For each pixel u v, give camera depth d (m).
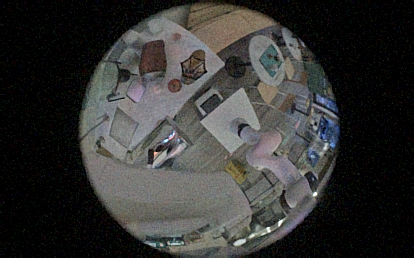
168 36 0.248
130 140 0.453
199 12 0.239
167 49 0.290
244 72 1.268
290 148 3.519
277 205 3.599
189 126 1.512
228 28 0.546
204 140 1.725
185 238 1.659
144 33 0.181
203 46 0.328
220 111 0.644
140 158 0.085
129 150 0.138
